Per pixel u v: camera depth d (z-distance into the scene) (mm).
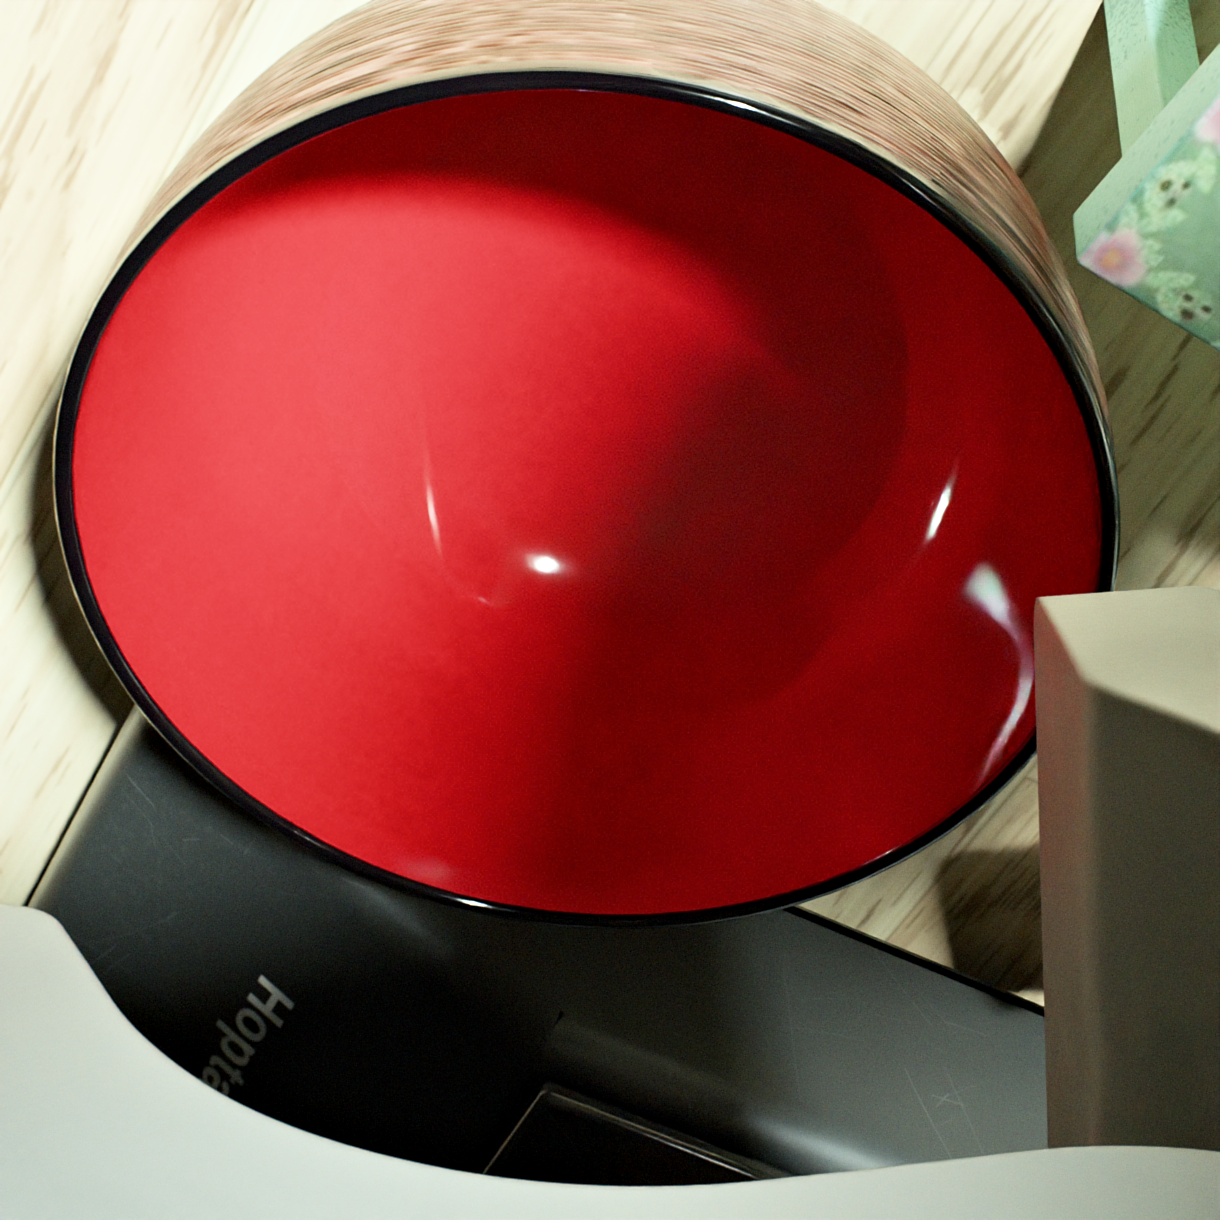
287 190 325
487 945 367
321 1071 379
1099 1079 183
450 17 279
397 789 336
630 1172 368
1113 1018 179
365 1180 121
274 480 341
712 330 347
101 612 305
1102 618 187
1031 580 325
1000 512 336
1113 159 345
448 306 344
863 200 332
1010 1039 405
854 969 399
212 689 323
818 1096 377
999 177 291
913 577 346
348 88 271
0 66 341
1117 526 295
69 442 291
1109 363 363
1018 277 278
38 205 352
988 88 340
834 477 352
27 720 402
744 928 394
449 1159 375
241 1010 381
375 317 343
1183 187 277
